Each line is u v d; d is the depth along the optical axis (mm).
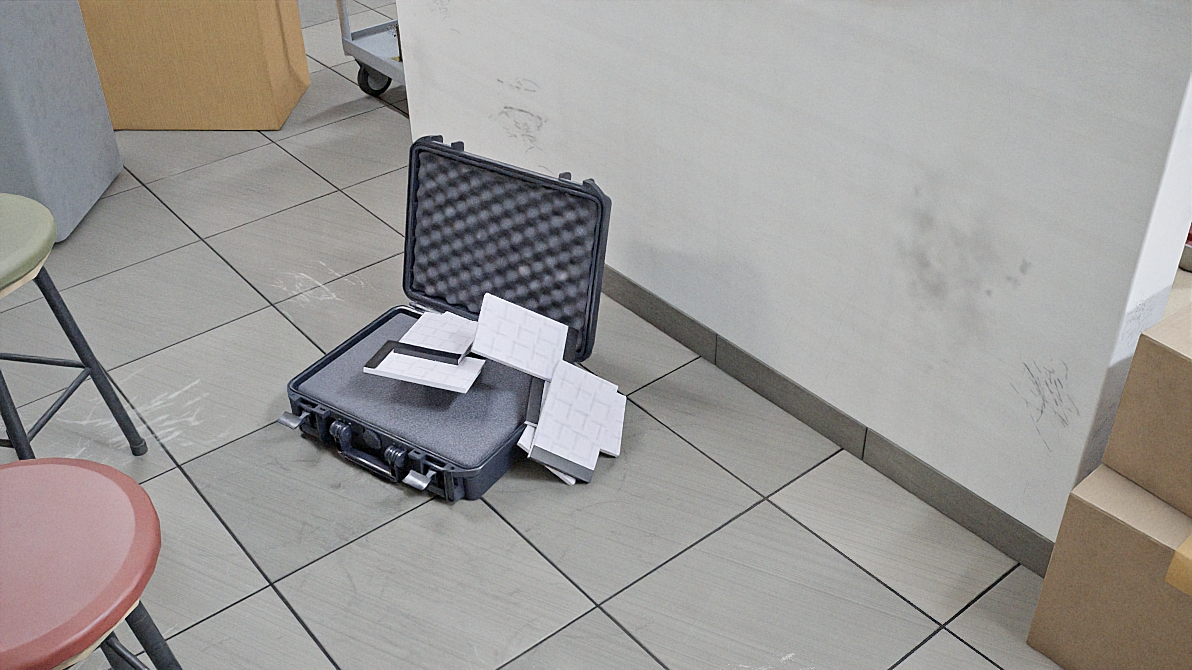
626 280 2214
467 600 1654
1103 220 1370
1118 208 1348
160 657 1186
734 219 1904
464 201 2024
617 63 1989
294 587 1681
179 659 1577
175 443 1951
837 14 1569
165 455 1928
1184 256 1980
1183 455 1339
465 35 2343
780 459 1885
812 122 1683
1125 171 1323
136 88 2905
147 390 2073
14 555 1095
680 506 1801
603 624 1613
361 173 2745
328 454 1920
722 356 2065
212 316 2264
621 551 1726
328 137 2911
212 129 2958
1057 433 1546
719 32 1763
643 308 2205
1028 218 1453
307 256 2441
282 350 2165
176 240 2510
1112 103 1304
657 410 1995
